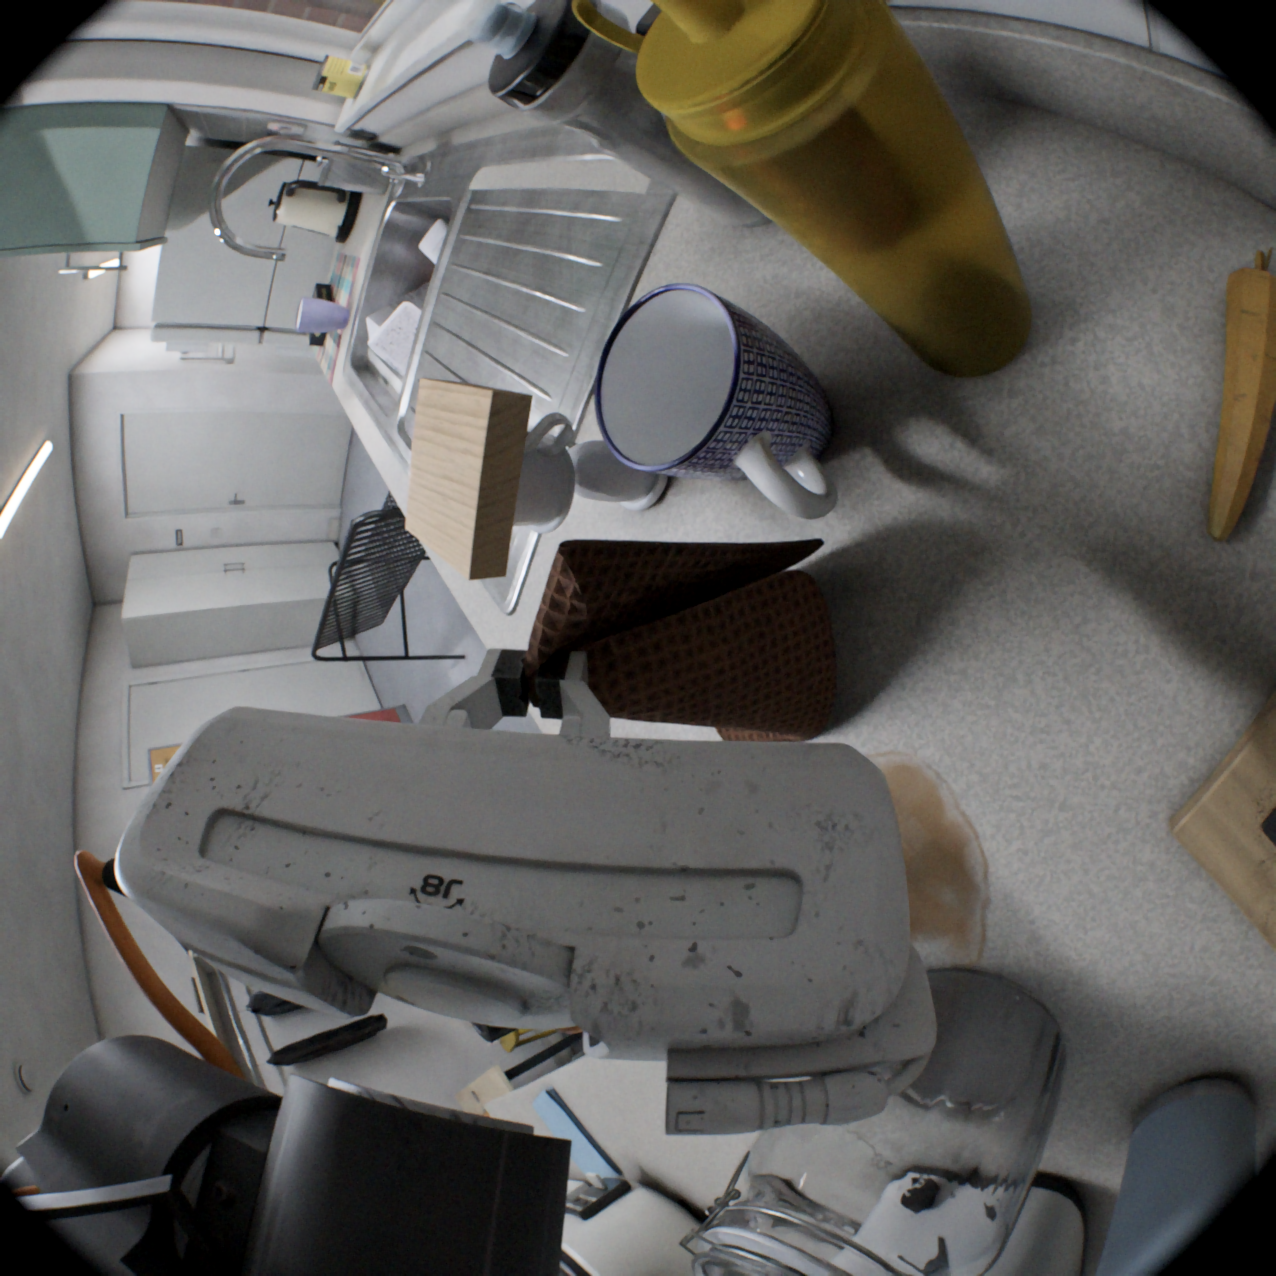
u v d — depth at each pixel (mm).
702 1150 422
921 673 254
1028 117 140
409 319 795
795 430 222
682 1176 455
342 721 136
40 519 1990
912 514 247
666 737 399
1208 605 142
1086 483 179
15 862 1216
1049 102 123
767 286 284
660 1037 79
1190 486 142
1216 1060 110
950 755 244
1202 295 113
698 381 270
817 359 271
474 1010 95
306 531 4392
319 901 92
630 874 105
